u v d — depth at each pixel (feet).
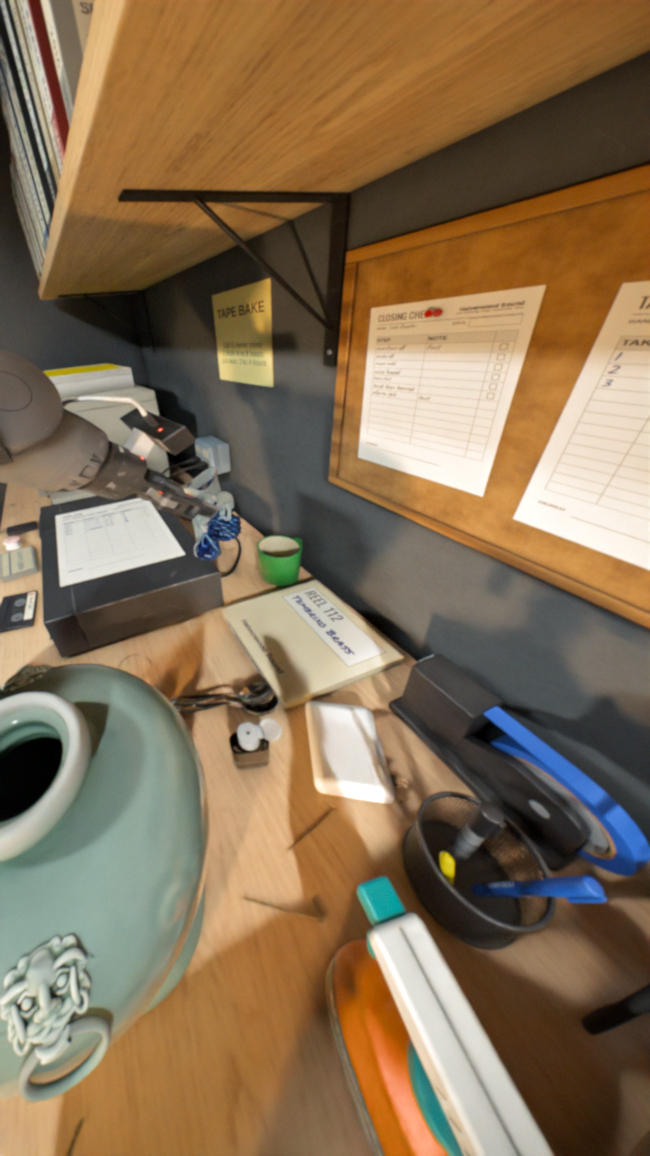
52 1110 0.791
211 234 1.735
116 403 2.951
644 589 0.912
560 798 1.013
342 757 1.302
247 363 2.347
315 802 1.249
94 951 0.483
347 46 0.595
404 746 1.383
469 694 1.243
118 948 0.491
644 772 1.076
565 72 0.724
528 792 1.071
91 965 0.475
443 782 1.269
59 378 3.022
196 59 0.592
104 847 0.564
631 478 0.867
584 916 0.970
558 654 1.190
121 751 0.689
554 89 0.781
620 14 0.584
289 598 2.089
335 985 0.744
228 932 1.000
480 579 1.356
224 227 1.258
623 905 0.981
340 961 0.764
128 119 0.739
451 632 1.558
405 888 1.045
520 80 0.736
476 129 0.929
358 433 1.618
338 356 1.558
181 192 1.144
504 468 1.117
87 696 0.802
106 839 0.572
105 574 2.034
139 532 2.428
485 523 1.227
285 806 1.246
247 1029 0.860
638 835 0.922
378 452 1.546
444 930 0.969
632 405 0.827
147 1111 0.780
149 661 1.845
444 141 0.980
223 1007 0.890
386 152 1.014
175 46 0.560
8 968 0.466
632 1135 0.715
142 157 0.905
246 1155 0.730
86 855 0.555
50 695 0.708
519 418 1.039
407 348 1.276
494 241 0.961
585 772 1.233
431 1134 0.511
